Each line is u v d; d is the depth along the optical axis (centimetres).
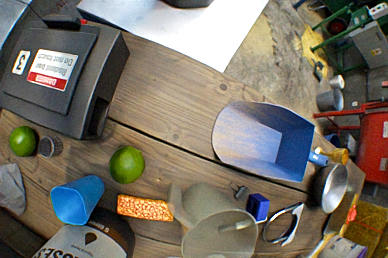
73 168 24.1
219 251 30.6
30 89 14.7
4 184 16.4
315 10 163.3
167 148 28.3
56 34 15.5
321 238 39.9
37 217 20.8
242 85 31.7
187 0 32.7
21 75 14.0
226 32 38.2
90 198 18.3
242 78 126.3
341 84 141.7
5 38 23.7
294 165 27.5
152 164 27.6
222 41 37.8
